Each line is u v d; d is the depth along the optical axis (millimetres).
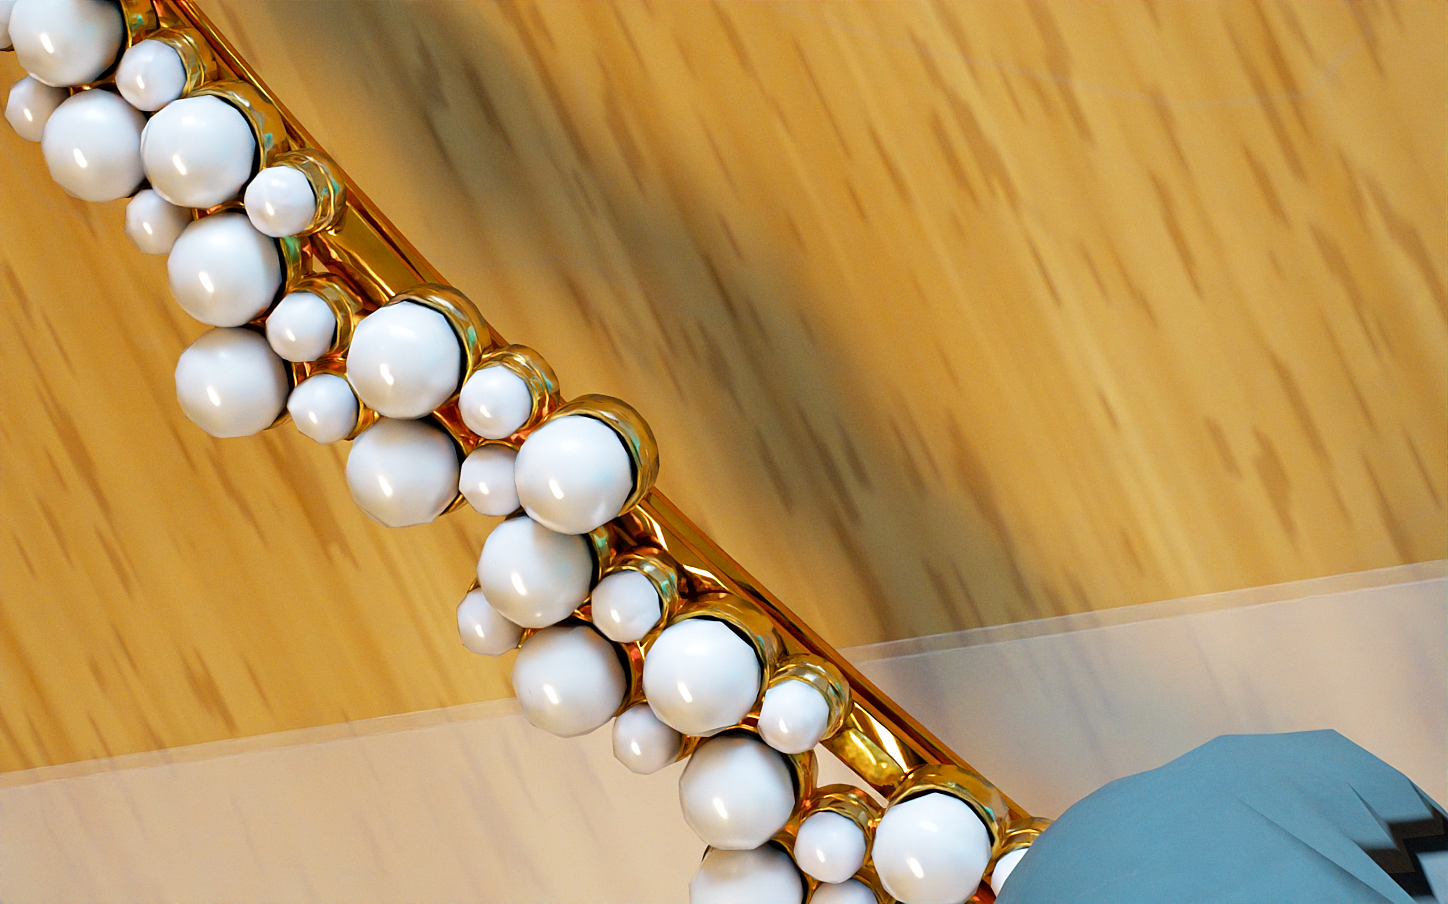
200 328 165
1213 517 148
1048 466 151
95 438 169
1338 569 147
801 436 155
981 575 153
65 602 173
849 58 149
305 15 158
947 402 152
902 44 148
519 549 143
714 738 145
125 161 147
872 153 150
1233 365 146
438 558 164
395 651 166
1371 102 141
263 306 146
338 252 147
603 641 145
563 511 141
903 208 150
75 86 148
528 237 157
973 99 147
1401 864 119
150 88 146
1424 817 122
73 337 168
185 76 147
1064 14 145
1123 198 146
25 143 166
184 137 144
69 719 175
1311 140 142
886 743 145
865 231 151
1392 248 142
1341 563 147
